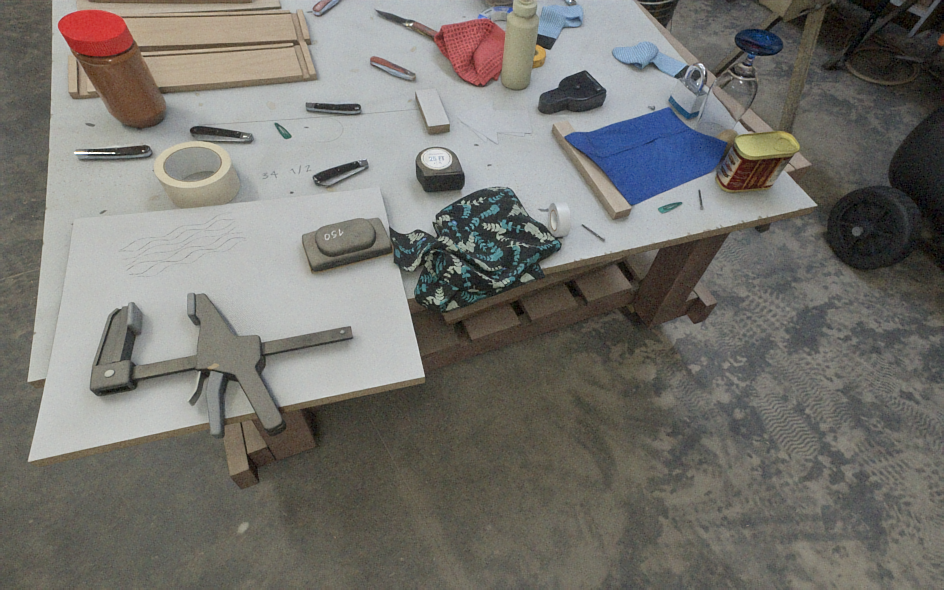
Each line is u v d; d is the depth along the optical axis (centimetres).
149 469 141.2
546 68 121.8
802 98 249.0
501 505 141.0
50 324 78.3
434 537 135.7
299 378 73.7
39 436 67.9
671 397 161.8
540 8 135.2
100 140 98.9
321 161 100.5
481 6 133.9
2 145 199.6
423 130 107.5
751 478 149.9
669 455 151.7
